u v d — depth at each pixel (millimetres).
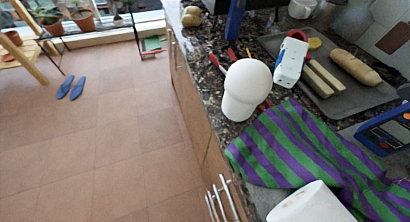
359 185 285
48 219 933
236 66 296
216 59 482
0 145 1177
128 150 1186
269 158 329
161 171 1108
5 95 1442
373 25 538
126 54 1836
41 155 1144
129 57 1806
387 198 287
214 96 429
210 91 439
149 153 1178
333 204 211
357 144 360
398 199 282
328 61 526
